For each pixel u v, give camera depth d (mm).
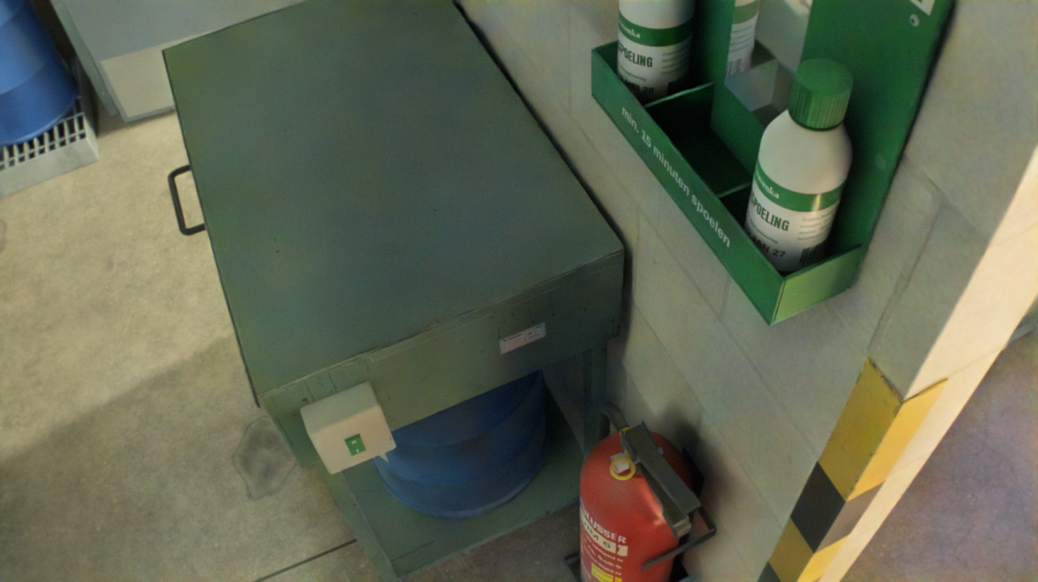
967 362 715
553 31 1172
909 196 608
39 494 2009
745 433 1060
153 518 1962
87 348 2273
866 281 699
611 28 990
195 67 1482
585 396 1510
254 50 1499
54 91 2667
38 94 2610
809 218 637
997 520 1838
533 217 1218
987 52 487
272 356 1100
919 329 653
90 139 2701
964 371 730
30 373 2232
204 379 2193
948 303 608
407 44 1477
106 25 2537
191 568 1883
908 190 606
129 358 2246
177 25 2618
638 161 1066
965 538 1820
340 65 1454
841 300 746
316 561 1884
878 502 951
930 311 632
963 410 2013
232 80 1451
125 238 2513
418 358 1155
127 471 2040
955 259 584
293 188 1281
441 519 1765
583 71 1124
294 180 1292
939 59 528
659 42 753
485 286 1149
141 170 2690
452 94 1389
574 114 1219
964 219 561
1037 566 1766
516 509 1770
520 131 1326
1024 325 1934
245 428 2100
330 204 1256
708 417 1161
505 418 1529
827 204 629
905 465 881
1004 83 484
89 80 3007
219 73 1466
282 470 2026
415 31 1499
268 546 1910
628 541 1206
